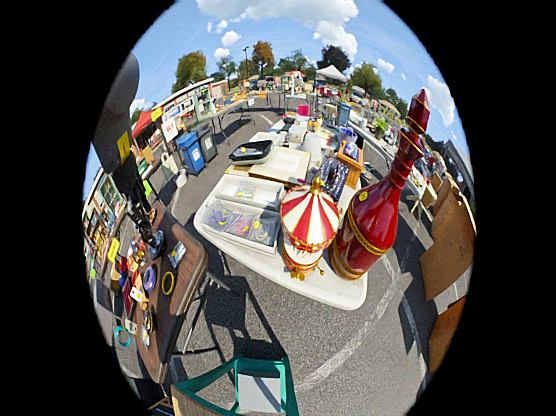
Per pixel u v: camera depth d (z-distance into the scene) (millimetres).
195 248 380
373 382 385
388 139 993
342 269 291
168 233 414
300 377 587
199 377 217
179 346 606
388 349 516
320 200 208
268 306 913
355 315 800
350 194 503
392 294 804
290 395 228
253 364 563
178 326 246
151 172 944
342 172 416
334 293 299
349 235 240
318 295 302
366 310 800
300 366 640
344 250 265
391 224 162
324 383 528
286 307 906
